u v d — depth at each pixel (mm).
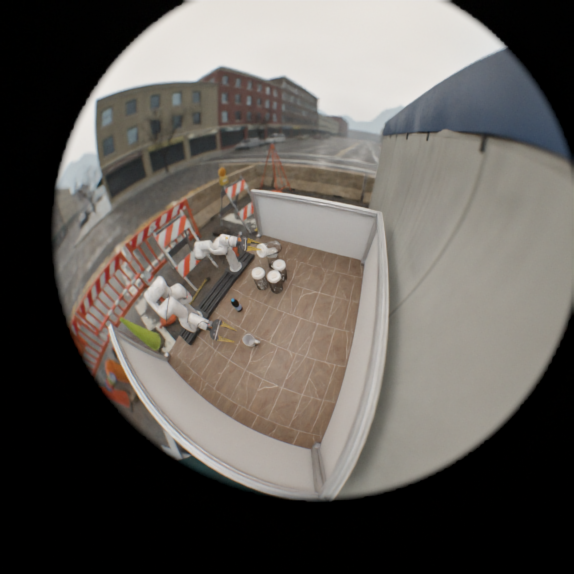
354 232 1416
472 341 157
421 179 701
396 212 1143
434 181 547
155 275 1711
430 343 312
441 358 228
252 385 588
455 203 375
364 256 1497
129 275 1461
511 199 130
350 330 983
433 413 105
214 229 3003
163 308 445
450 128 355
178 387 303
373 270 1026
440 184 486
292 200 1368
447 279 354
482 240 233
